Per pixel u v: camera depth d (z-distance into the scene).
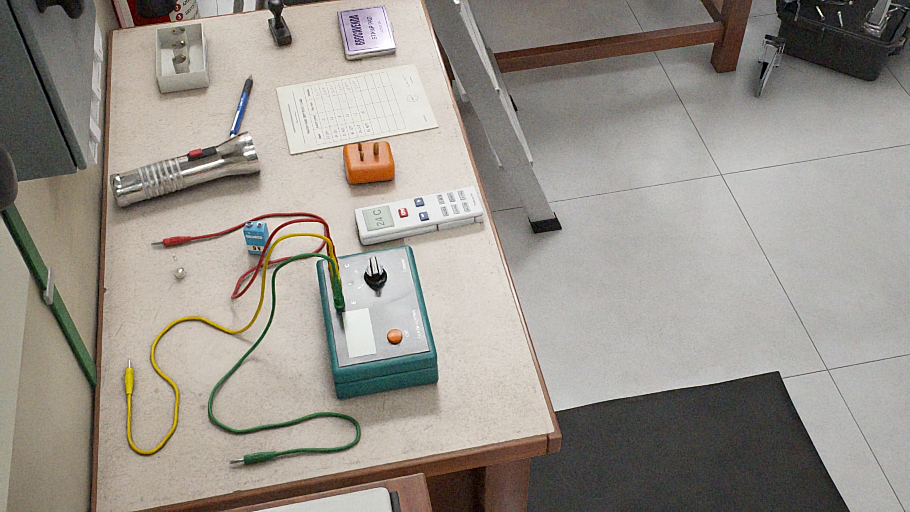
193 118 1.440
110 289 1.233
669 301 2.245
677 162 2.539
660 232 2.383
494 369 1.144
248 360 1.159
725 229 2.385
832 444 1.999
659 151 2.567
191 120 1.437
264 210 1.317
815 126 2.618
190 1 1.701
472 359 1.154
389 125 1.419
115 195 1.295
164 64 1.521
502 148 2.162
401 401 1.118
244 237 1.286
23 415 0.897
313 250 1.269
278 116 1.440
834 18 2.723
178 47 1.508
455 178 1.350
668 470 1.965
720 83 2.740
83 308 1.168
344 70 1.506
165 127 1.428
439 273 1.240
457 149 1.387
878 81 2.733
